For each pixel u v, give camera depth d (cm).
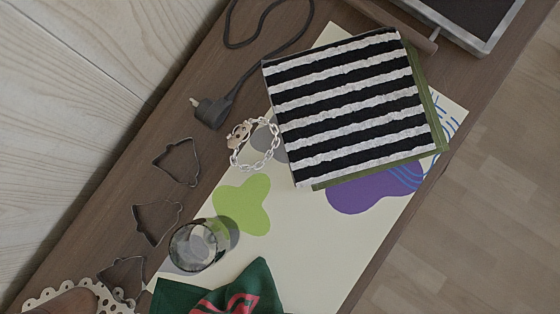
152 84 72.2
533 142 156.6
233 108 72.6
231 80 73.0
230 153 72.0
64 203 70.3
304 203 71.1
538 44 159.4
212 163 71.9
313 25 73.7
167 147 71.0
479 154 156.3
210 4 73.8
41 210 65.2
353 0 70.4
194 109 72.6
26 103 48.0
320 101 71.7
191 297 69.9
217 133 72.3
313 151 71.1
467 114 72.5
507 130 157.0
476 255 153.6
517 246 153.8
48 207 66.5
